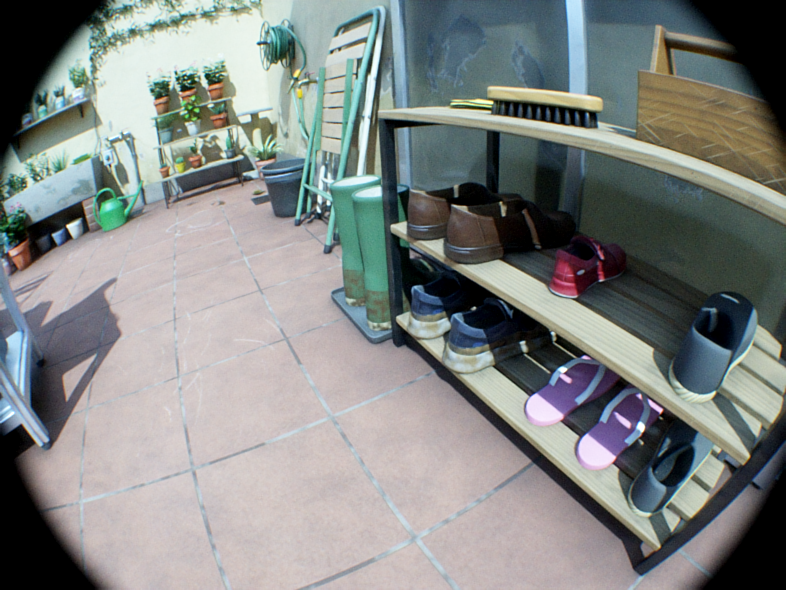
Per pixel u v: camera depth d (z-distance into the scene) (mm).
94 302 1151
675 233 557
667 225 568
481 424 667
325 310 1029
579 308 445
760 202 172
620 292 483
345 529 494
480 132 934
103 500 470
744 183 194
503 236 556
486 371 662
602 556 400
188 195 2526
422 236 637
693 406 281
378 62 1126
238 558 433
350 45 1343
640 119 314
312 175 1542
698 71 353
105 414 667
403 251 854
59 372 781
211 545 445
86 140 1977
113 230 2024
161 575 374
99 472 524
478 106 632
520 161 787
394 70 1156
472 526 489
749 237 381
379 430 670
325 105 1376
